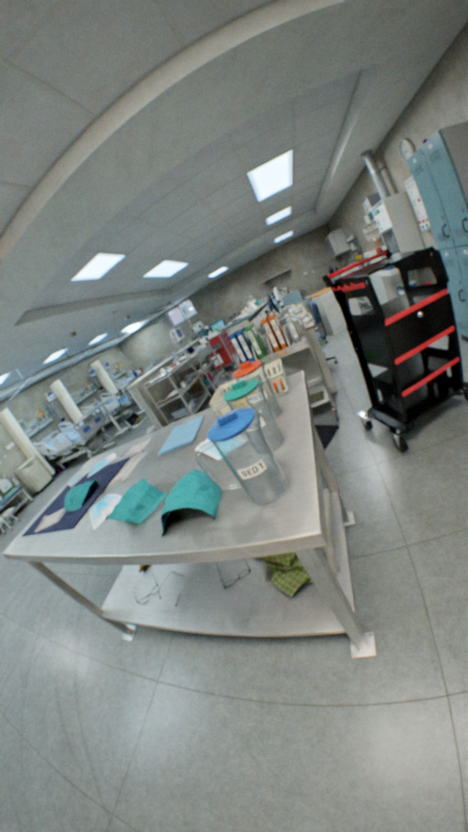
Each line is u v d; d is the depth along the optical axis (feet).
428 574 2.703
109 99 2.588
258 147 6.088
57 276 7.709
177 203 7.624
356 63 2.831
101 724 2.445
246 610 2.798
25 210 3.807
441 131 3.297
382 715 1.665
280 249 24.028
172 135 3.757
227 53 2.200
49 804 1.270
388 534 3.523
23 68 1.358
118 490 2.799
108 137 3.048
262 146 6.102
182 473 2.415
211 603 3.090
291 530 1.266
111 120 2.876
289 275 25.170
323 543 1.207
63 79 1.834
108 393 25.621
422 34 1.907
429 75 3.169
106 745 2.136
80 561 1.994
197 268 19.135
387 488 4.259
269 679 2.510
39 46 1.196
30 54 1.233
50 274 6.460
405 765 1.160
